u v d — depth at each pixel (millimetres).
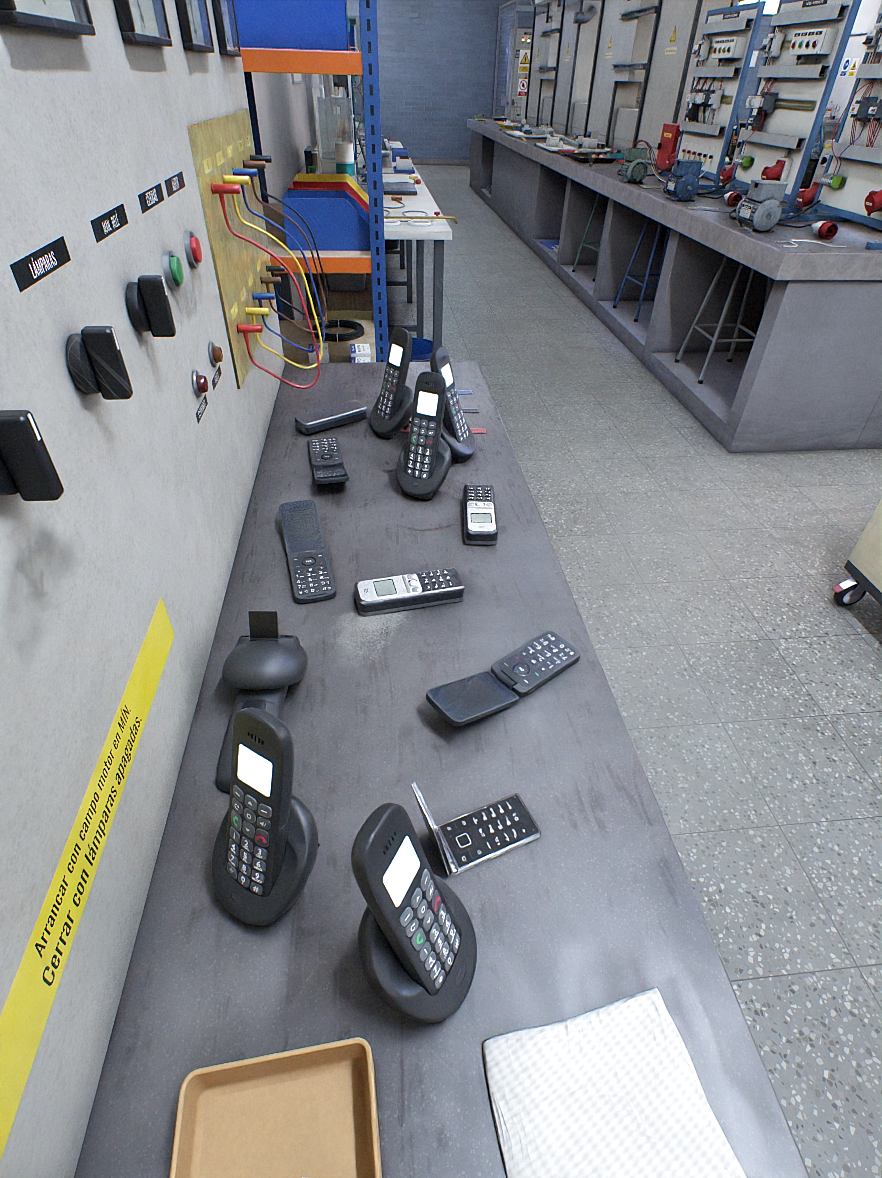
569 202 5055
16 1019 331
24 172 379
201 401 740
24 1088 336
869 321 2571
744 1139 406
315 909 511
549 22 7573
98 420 464
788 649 1902
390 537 924
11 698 341
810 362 2661
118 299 511
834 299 2498
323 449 1112
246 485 967
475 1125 408
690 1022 455
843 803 1497
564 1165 388
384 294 1755
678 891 529
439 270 2617
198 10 809
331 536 922
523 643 757
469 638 762
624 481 2678
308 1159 391
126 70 553
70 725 402
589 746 642
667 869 544
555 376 3608
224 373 860
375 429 1170
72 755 403
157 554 571
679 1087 421
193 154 751
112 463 484
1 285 350
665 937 500
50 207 408
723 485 2672
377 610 783
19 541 355
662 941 498
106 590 463
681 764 1571
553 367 3720
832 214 2915
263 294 1073
